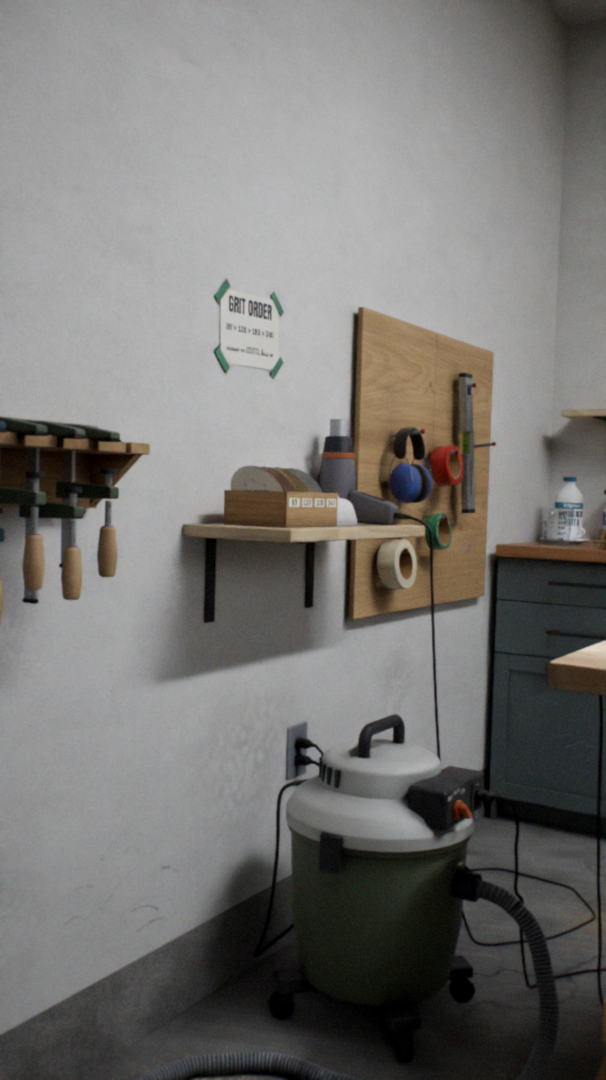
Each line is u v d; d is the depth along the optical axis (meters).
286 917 2.395
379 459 2.610
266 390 2.221
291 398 2.306
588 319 3.719
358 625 2.623
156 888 1.990
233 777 2.189
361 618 2.635
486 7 3.108
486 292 3.218
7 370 1.614
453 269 3.002
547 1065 1.823
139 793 1.933
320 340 2.398
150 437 1.909
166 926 2.022
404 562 2.659
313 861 1.979
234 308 2.105
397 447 2.590
